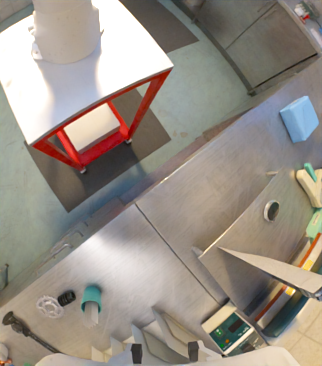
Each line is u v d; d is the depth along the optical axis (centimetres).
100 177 119.8
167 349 35.8
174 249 39.2
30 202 106.0
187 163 40.1
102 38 34.1
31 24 23.7
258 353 9.3
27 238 104.6
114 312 35.2
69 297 30.5
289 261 43.8
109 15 34.2
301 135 46.2
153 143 130.2
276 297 34.5
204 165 41.3
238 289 37.4
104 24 34.0
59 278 32.0
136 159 126.7
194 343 13.7
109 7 34.1
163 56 38.4
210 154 41.8
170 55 134.8
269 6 75.2
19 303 28.7
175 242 39.3
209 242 41.7
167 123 133.7
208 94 144.3
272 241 40.3
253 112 46.2
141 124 127.7
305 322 37.1
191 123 139.3
